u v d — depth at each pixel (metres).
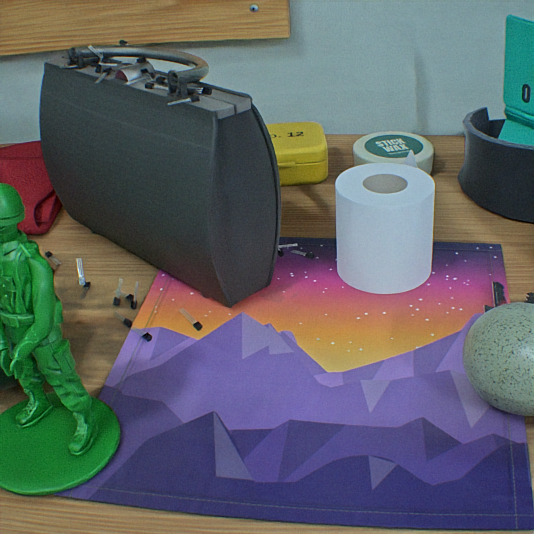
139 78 0.510
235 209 0.496
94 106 0.531
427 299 0.524
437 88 0.738
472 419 0.425
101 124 0.525
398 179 0.535
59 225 0.643
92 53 0.552
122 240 0.576
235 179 0.489
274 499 0.386
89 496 0.391
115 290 0.551
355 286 0.538
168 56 0.543
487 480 0.385
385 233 0.507
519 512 0.365
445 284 0.537
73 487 0.396
